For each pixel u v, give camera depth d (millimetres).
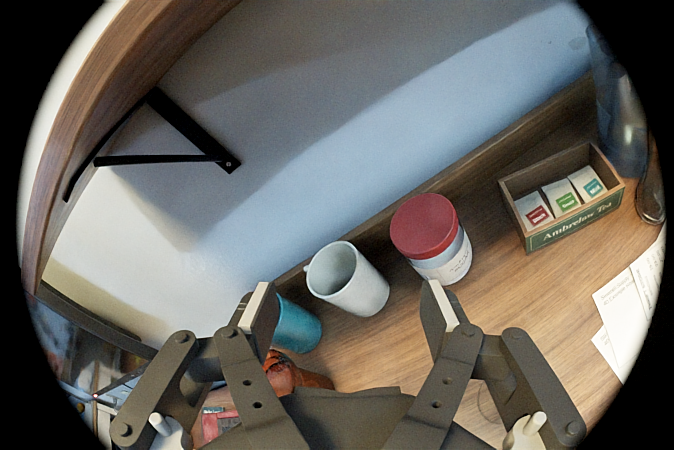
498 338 95
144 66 110
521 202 354
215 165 342
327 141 359
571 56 312
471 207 411
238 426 61
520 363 74
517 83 344
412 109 351
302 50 273
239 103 298
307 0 234
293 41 264
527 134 369
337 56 286
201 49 241
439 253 303
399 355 355
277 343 385
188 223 389
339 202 430
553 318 261
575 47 298
